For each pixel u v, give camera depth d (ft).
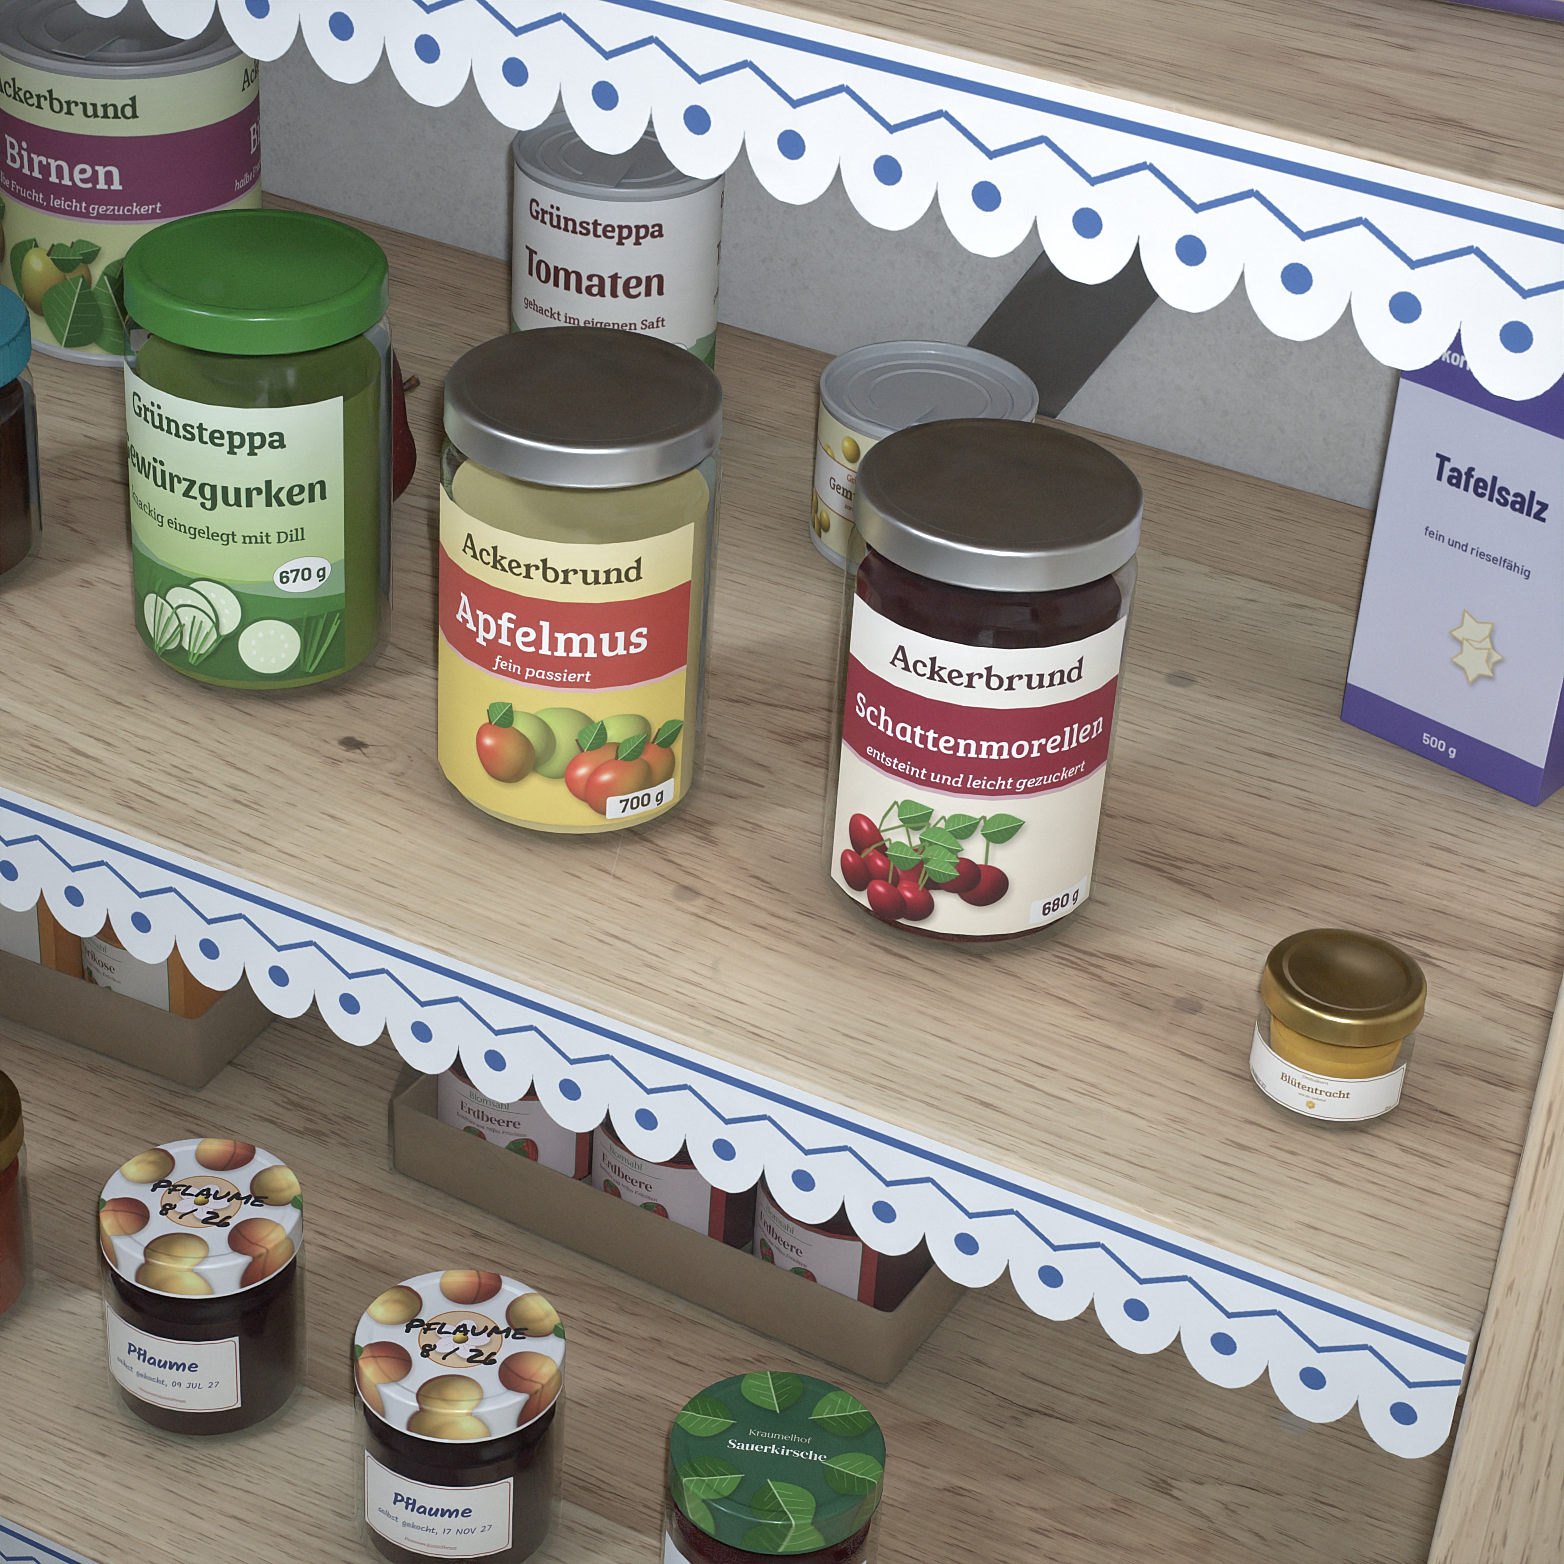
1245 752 3.581
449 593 3.270
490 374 3.227
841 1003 3.167
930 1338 4.344
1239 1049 3.146
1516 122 2.456
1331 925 3.323
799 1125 3.087
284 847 3.324
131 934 3.403
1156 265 2.511
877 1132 3.045
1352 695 3.622
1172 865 3.394
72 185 4.042
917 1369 4.294
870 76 2.552
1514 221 2.363
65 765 3.422
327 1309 4.319
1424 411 3.424
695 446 3.171
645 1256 4.373
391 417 3.534
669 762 3.339
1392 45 2.572
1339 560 3.946
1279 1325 2.926
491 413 3.159
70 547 3.790
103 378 4.140
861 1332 4.235
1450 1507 2.914
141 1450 4.090
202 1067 4.655
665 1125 3.168
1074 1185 2.969
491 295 4.403
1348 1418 4.267
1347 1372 2.914
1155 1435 4.220
